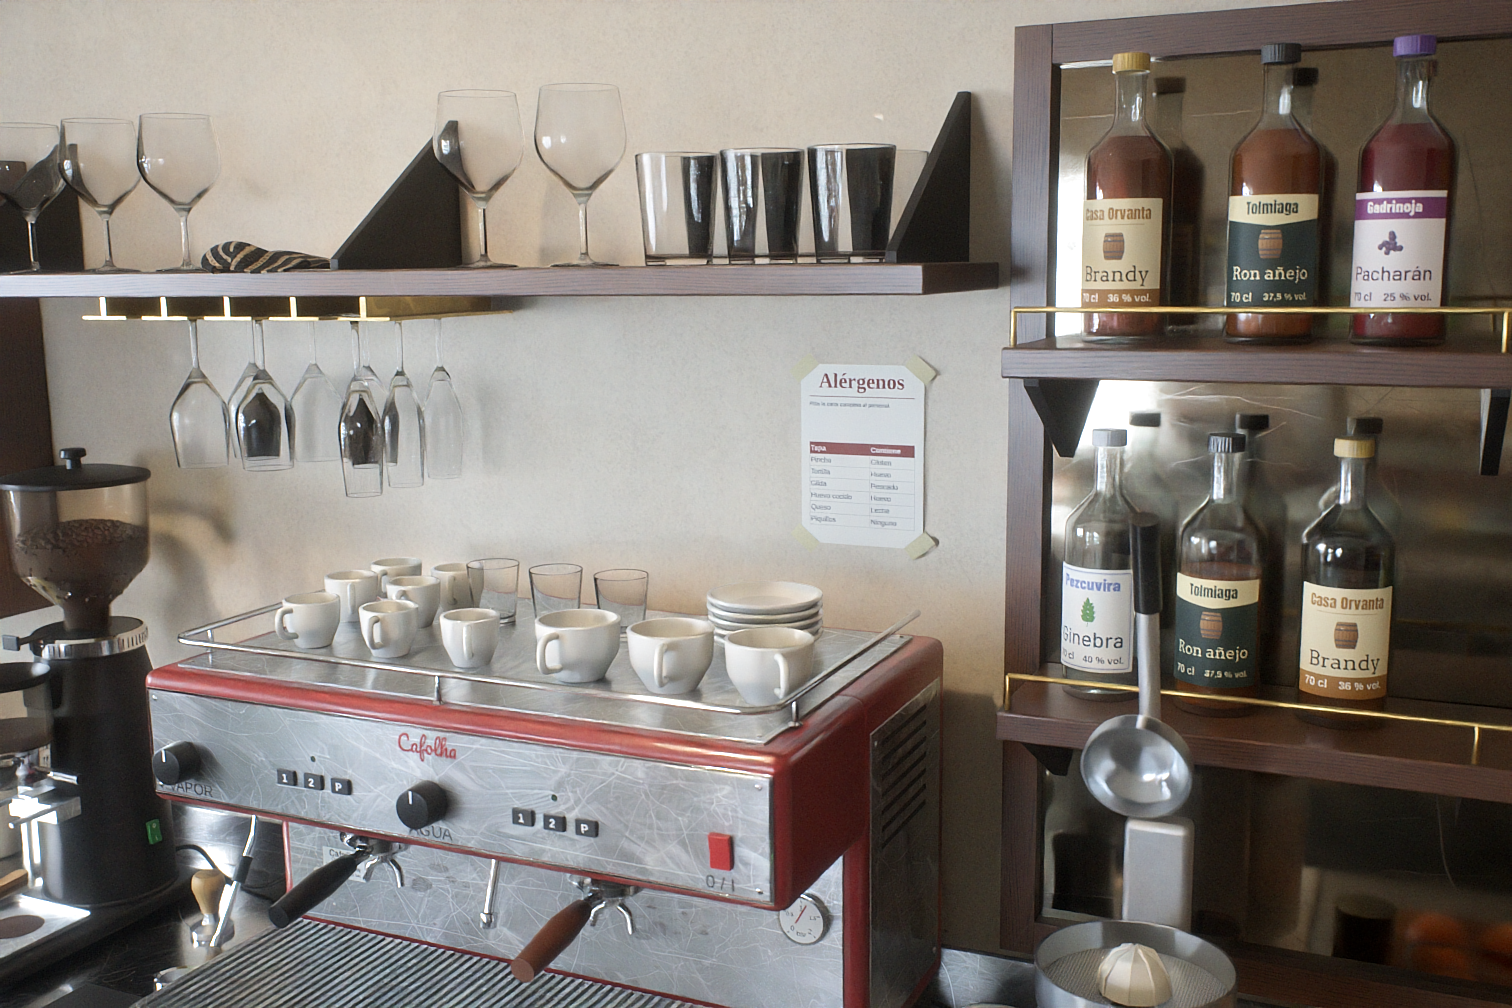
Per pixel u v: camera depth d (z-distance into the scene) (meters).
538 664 1.439
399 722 1.427
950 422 1.677
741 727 1.335
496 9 1.838
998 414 1.653
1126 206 1.405
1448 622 1.483
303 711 1.478
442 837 1.427
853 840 1.427
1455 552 1.470
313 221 2.007
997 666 1.700
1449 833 1.514
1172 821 1.376
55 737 1.956
